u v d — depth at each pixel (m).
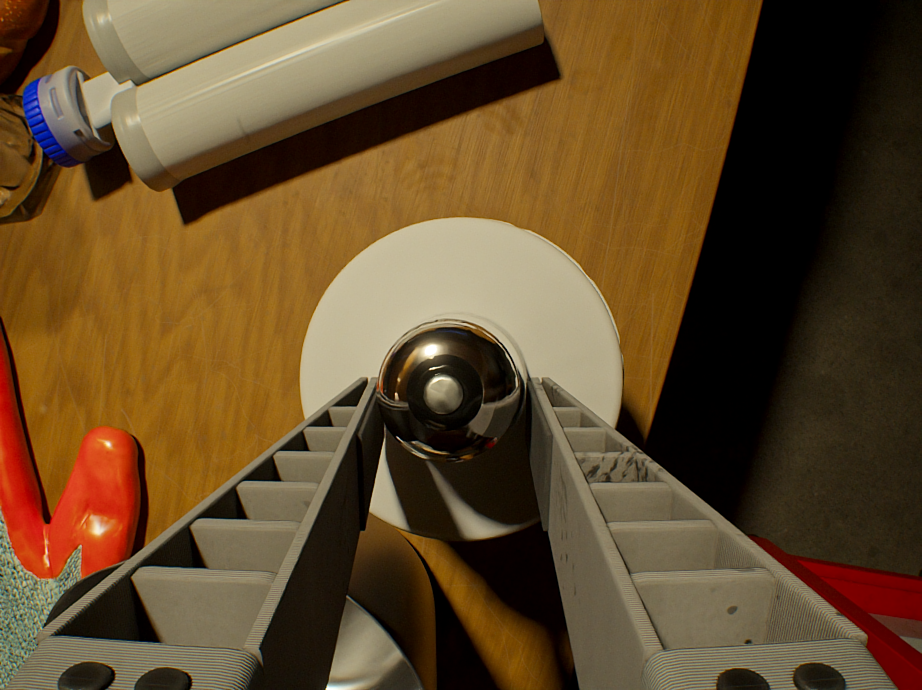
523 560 0.315
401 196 0.320
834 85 1.182
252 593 0.076
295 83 0.281
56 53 0.331
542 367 0.175
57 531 0.309
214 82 0.280
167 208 0.327
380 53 0.280
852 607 0.821
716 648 0.062
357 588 0.202
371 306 0.181
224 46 0.308
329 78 0.282
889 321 1.173
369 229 0.321
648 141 0.313
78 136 0.294
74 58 0.331
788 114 1.187
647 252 0.313
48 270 0.330
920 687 0.617
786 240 1.186
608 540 0.084
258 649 0.062
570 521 0.106
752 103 1.191
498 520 0.181
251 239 0.324
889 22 1.176
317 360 0.184
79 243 0.329
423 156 0.319
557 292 0.179
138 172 0.290
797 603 0.071
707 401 1.192
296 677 0.076
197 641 0.077
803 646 0.061
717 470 1.190
